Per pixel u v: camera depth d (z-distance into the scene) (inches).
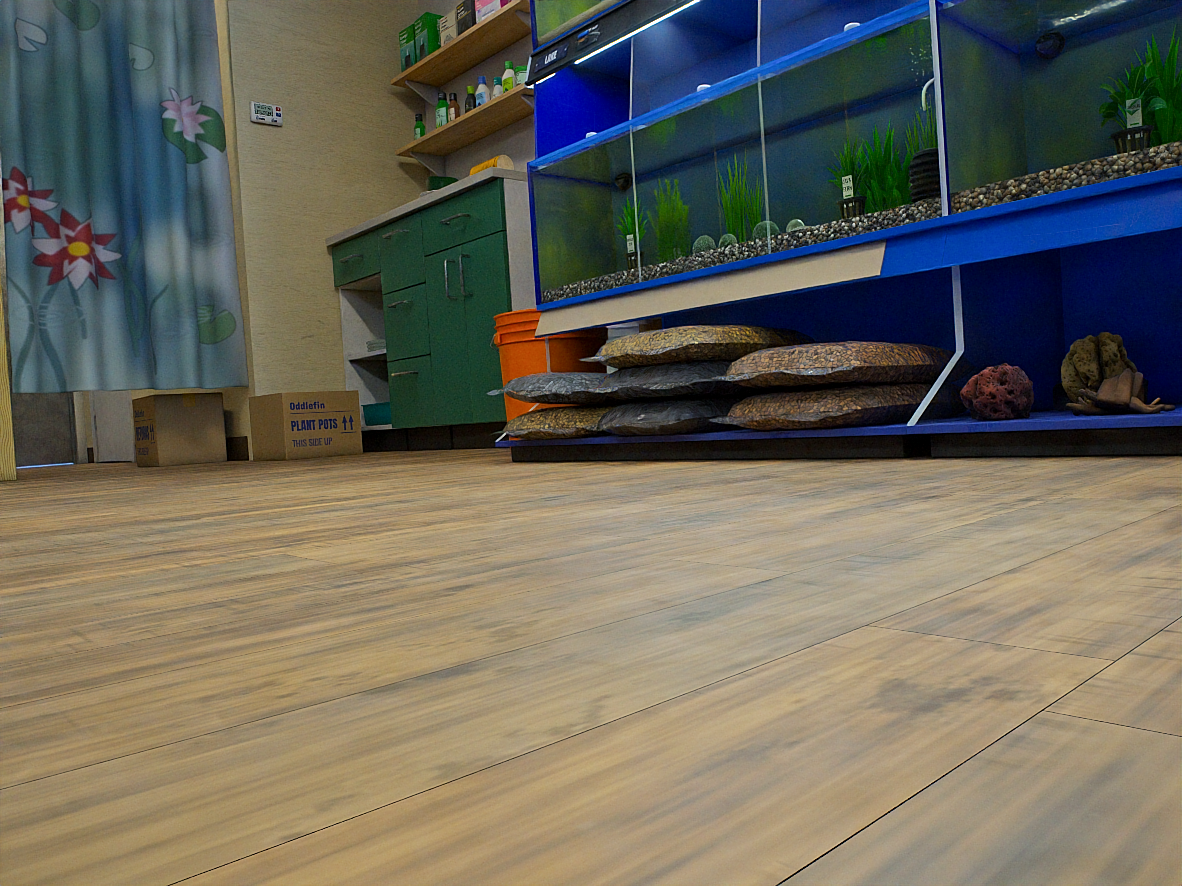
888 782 8.09
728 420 61.24
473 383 119.48
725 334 60.93
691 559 20.95
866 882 6.43
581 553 22.98
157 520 41.24
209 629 16.60
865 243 56.40
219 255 137.55
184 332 133.50
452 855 7.26
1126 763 8.11
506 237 112.92
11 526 43.13
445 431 130.14
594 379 69.19
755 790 8.12
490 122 140.99
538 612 16.28
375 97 154.54
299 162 145.18
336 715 11.07
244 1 139.56
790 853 6.93
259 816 8.23
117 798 8.84
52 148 123.73
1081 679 10.53
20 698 12.67
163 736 10.66
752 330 63.12
